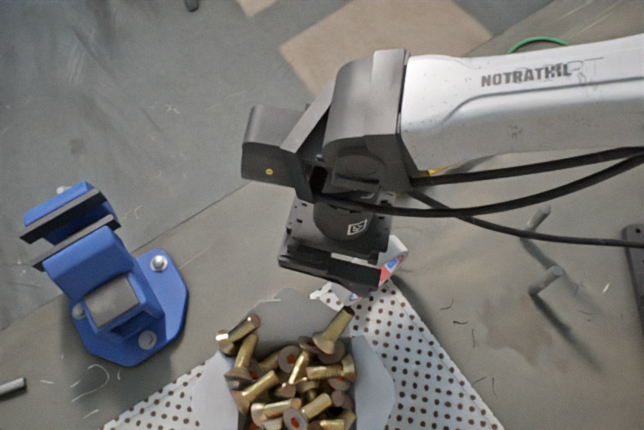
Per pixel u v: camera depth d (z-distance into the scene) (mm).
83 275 589
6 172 1832
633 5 825
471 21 1973
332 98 385
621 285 650
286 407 521
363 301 659
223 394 549
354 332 644
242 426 562
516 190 710
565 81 302
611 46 301
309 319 561
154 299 642
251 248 700
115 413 626
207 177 1773
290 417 509
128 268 610
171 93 1926
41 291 1645
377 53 366
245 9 2069
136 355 638
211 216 723
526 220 692
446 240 688
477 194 711
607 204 694
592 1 834
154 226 1712
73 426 623
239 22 2044
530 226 636
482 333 637
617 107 290
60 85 1973
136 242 1693
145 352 639
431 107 333
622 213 688
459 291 659
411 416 602
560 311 642
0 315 1622
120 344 645
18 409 635
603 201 696
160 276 678
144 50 2017
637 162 332
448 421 597
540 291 628
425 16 1997
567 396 602
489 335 635
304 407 518
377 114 344
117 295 594
